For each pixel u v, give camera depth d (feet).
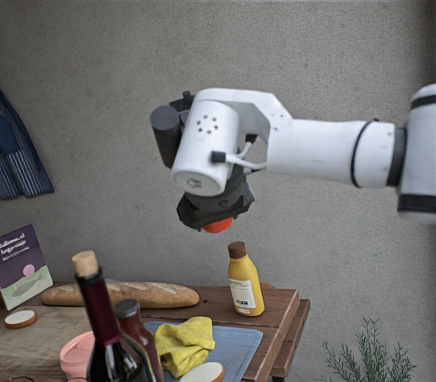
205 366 2.440
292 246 4.811
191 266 5.508
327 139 1.526
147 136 5.126
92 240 6.092
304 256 4.791
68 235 6.259
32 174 6.059
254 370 2.408
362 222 4.391
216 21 4.326
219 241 5.199
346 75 3.993
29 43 5.387
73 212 6.062
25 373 2.747
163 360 2.624
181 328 2.671
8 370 2.822
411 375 4.737
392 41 3.756
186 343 2.578
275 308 2.942
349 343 4.922
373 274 4.529
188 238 5.380
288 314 2.900
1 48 5.598
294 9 3.992
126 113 5.140
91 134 5.466
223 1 4.234
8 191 6.338
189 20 4.439
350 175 1.525
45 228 6.410
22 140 5.866
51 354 2.884
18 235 3.883
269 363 2.532
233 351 2.589
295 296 3.059
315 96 4.168
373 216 4.324
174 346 2.590
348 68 3.967
